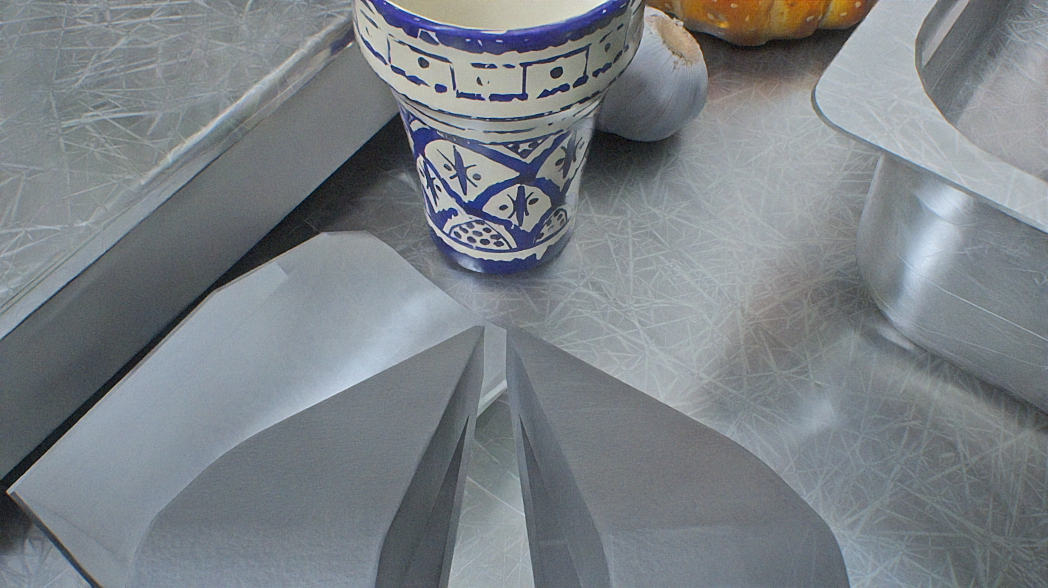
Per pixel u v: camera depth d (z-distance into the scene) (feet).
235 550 0.232
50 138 0.754
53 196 0.722
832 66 0.732
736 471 0.280
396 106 1.051
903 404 0.934
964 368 0.933
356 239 0.914
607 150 1.111
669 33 1.039
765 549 0.237
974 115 1.145
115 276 0.803
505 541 0.851
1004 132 1.130
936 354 0.945
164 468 0.832
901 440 0.913
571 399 0.351
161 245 0.833
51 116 0.767
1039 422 0.926
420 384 0.366
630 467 0.284
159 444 0.826
